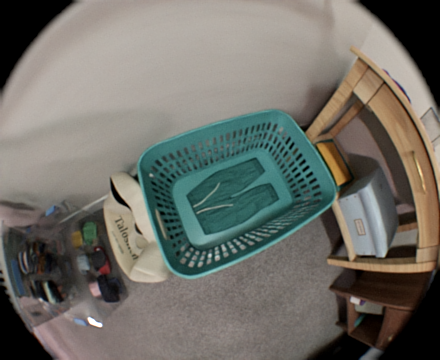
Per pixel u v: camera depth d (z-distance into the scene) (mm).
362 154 465
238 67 281
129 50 146
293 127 490
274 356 368
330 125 603
